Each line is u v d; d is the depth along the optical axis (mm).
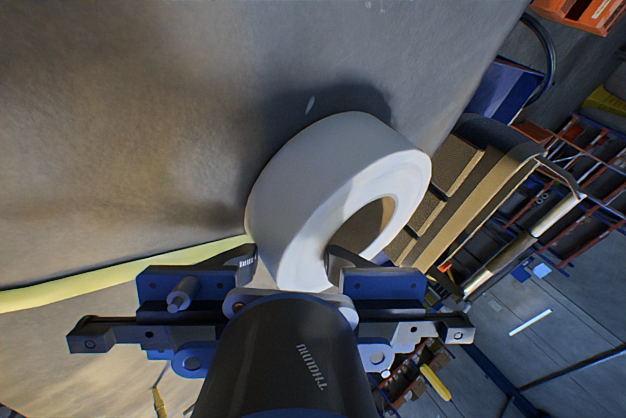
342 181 149
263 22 120
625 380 5340
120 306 186
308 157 162
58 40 88
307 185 156
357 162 153
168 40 105
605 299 5301
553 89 3113
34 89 92
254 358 71
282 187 165
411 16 168
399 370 6125
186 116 128
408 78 209
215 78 124
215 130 142
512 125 3098
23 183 109
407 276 130
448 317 131
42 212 120
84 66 96
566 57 2645
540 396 6611
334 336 84
